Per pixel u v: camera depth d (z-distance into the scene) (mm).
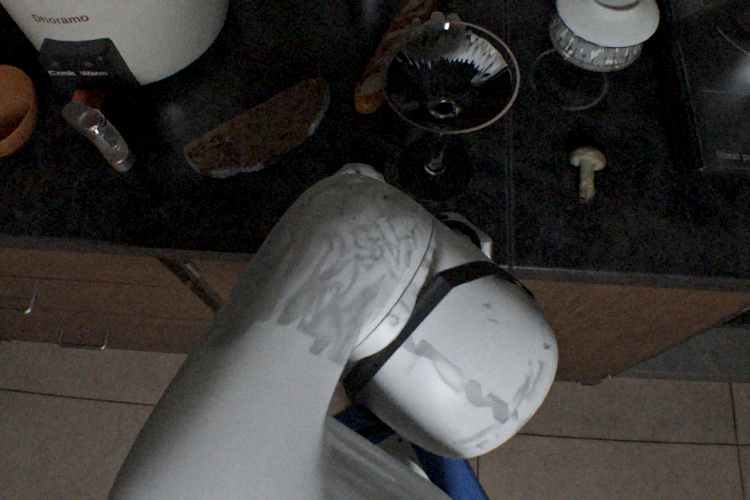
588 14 589
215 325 182
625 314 754
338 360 166
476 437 202
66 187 617
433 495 180
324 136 630
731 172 532
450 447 205
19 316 1075
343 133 631
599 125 622
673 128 589
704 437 1268
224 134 618
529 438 1286
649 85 641
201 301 864
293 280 171
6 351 1412
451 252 204
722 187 587
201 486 140
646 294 675
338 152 622
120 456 1304
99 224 598
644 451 1264
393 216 197
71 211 605
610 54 611
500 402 197
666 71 610
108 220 599
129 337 1168
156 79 638
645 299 692
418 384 194
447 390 193
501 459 1271
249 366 155
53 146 639
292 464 146
